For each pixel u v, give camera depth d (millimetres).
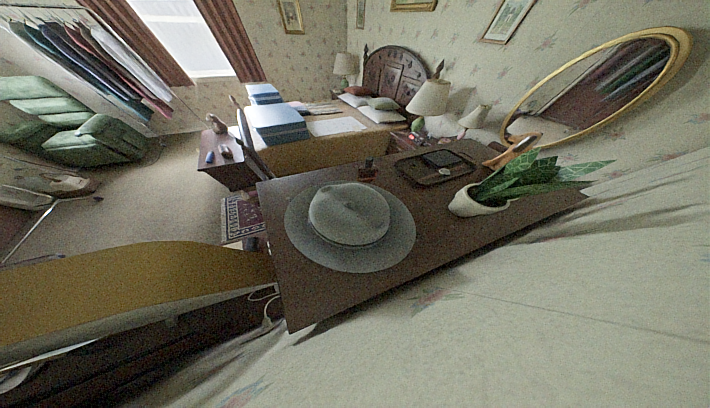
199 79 2264
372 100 1902
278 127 1439
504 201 321
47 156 1798
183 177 2053
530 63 988
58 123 1884
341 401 97
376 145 2064
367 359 129
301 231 330
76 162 1902
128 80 1822
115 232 1519
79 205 1717
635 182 485
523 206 409
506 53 1058
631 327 74
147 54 1874
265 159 1635
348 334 193
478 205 306
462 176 483
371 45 2068
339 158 2018
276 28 2096
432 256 315
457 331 120
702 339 60
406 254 301
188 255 231
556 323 93
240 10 1872
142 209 1704
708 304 71
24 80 1584
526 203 417
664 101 706
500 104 1202
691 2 592
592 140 916
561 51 875
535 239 289
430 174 477
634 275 106
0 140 1553
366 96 2262
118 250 195
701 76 628
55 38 1442
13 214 1509
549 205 414
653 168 662
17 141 1610
